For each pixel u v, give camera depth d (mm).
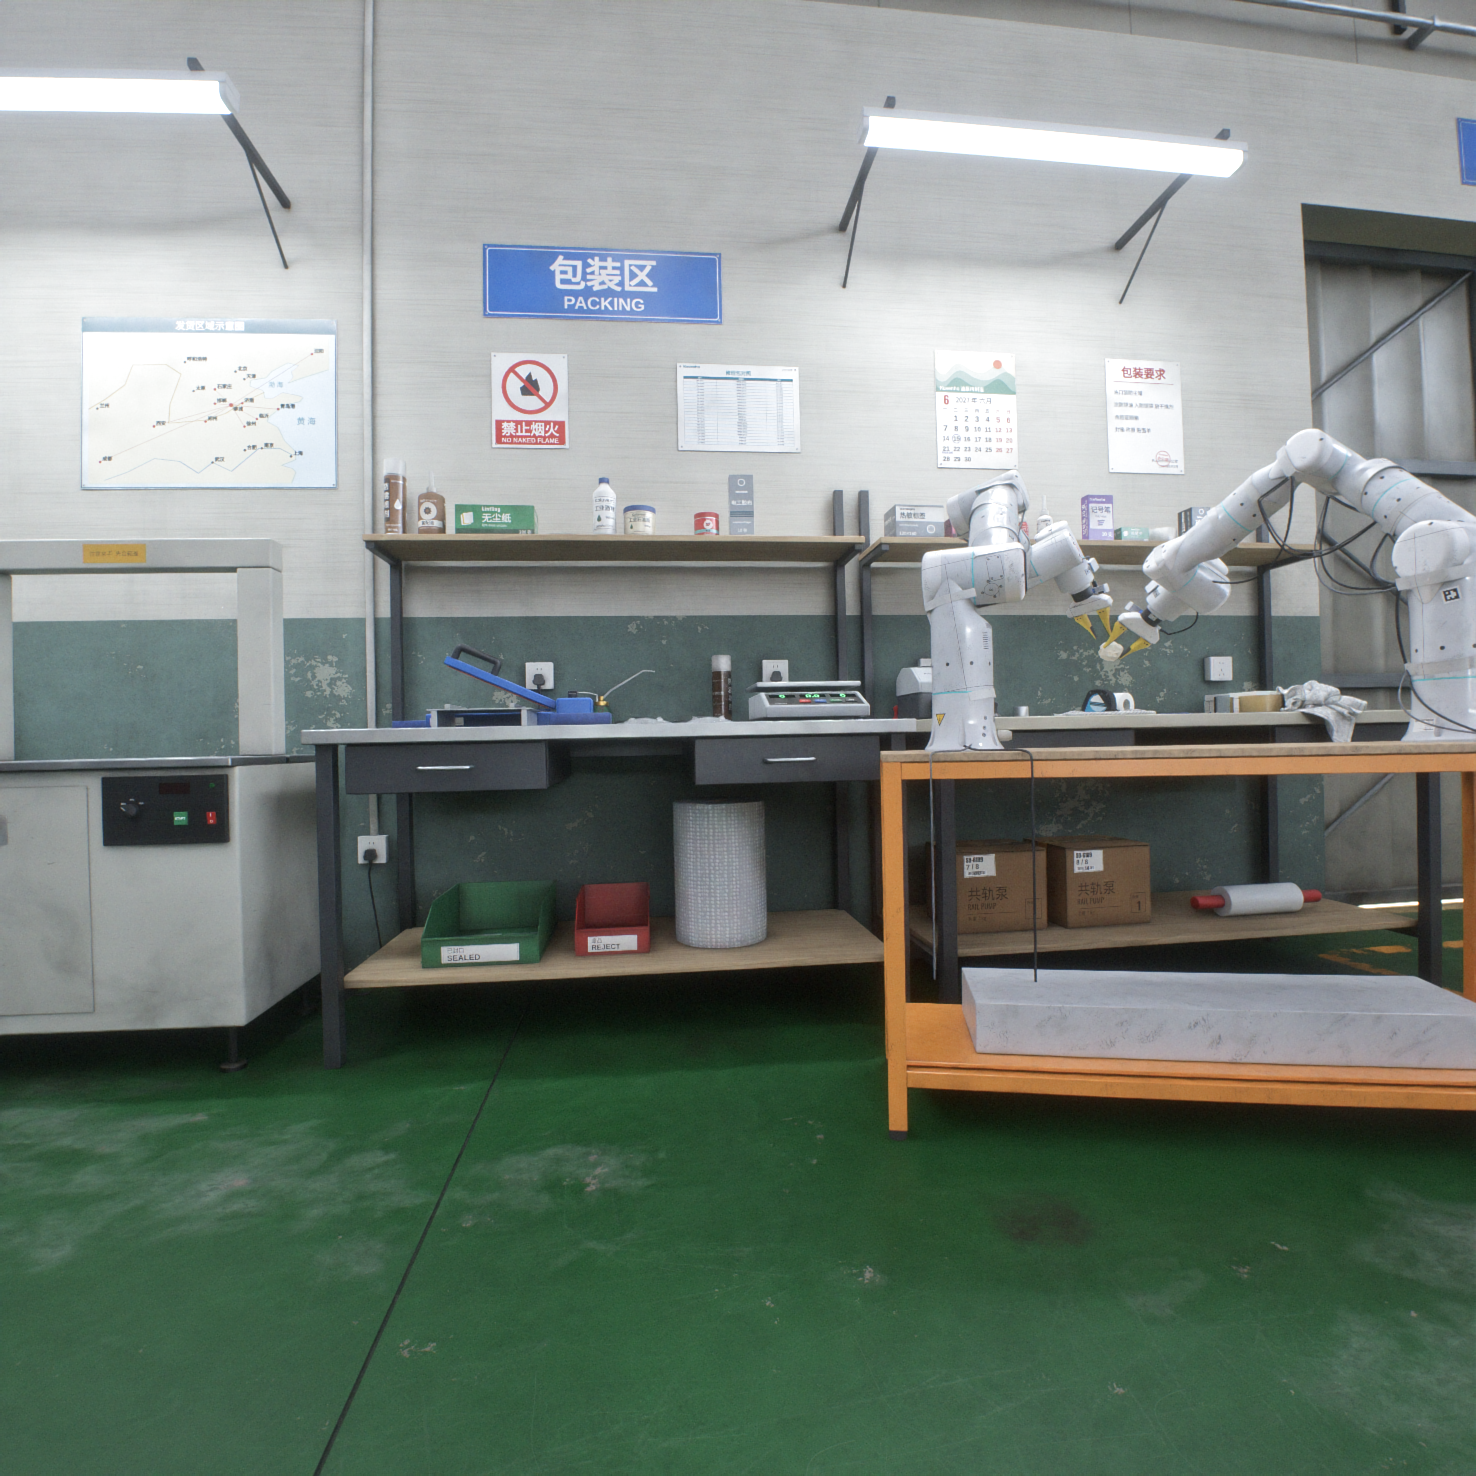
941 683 1565
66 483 2358
